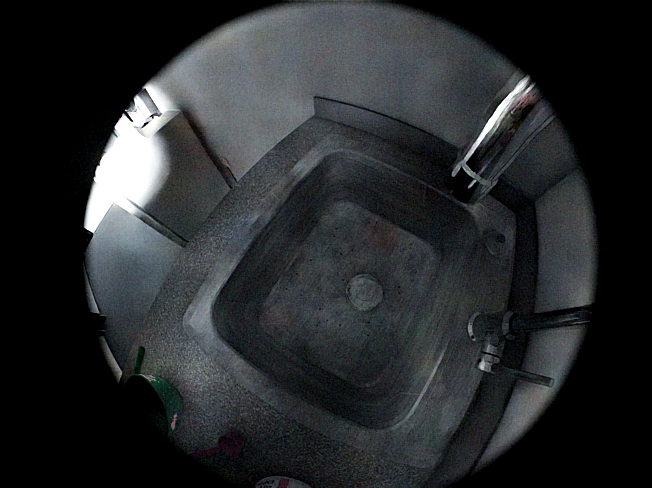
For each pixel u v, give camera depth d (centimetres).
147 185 65.2
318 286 44.5
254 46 28.0
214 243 29.4
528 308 21.0
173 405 15.4
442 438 18.6
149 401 16.3
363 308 42.8
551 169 21.3
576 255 15.2
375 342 40.2
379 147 38.6
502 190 32.3
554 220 21.6
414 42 18.5
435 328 30.1
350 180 45.6
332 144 38.2
